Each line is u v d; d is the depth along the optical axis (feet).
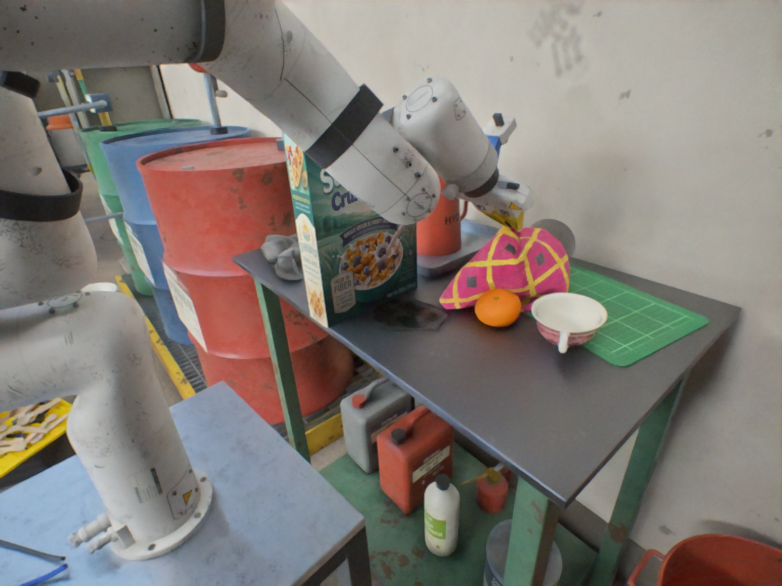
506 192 1.844
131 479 1.498
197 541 1.679
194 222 3.772
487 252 2.230
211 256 3.911
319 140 1.274
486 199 1.953
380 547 3.631
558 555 3.031
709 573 2.803
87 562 1.625
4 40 0.713
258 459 2.023
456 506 3.291
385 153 1.317
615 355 1.933
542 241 2.274
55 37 0.745
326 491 1.853
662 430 2.603
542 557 1.747
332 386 5.102
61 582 1.564
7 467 4.442
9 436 4.724
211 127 6.058
